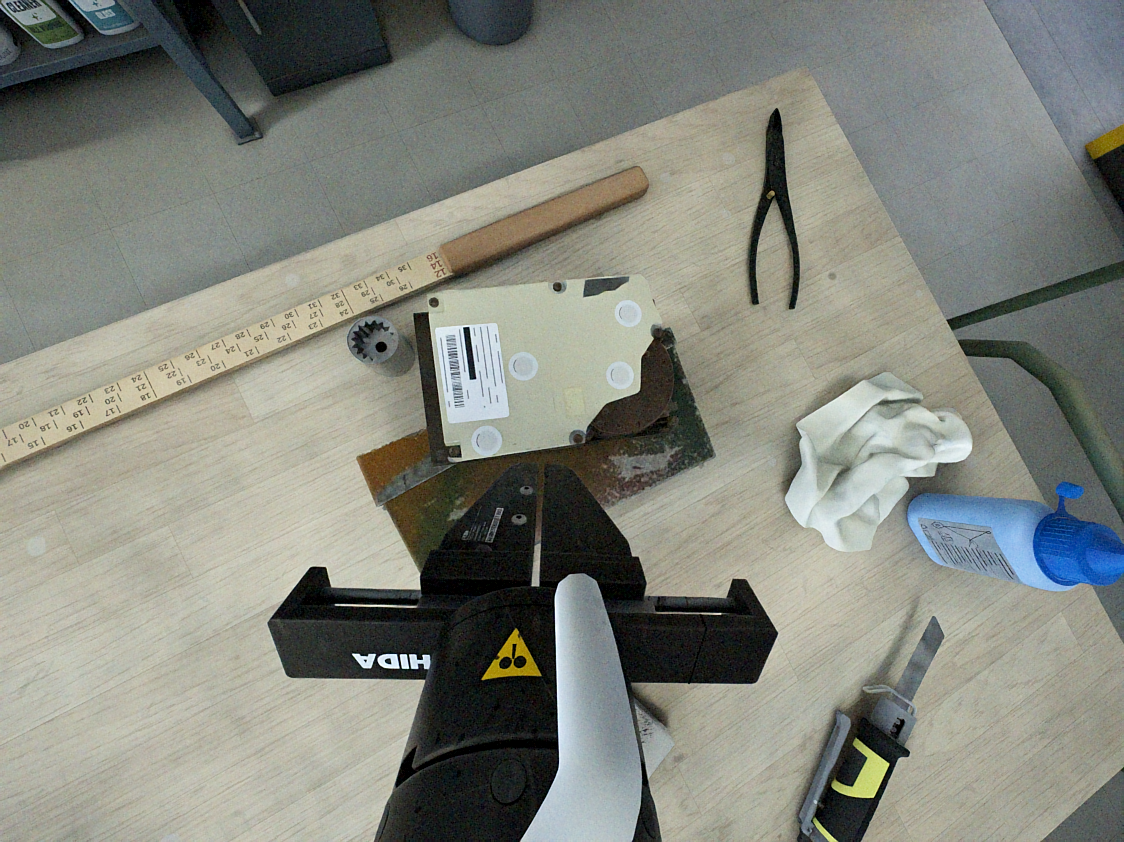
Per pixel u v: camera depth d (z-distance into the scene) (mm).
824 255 382
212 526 289
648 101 1426
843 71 1555
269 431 301
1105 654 377
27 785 259
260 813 275
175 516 287
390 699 293
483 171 1316
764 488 349
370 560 301
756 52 1510
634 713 92
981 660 359
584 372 229
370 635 111
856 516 334
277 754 280
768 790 322
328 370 311
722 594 334
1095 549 255
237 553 289
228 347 293
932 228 1532
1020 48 1691
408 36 1331
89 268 1130
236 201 1202
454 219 337
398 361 290
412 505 250
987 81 1647
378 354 291
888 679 345
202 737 275
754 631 115
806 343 369
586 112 1389
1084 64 1731
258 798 275
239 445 297
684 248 363
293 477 300
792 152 389
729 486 345
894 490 352
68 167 1150
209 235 1182
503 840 59
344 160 1258
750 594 127
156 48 1218
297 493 299
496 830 60
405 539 247
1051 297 788
